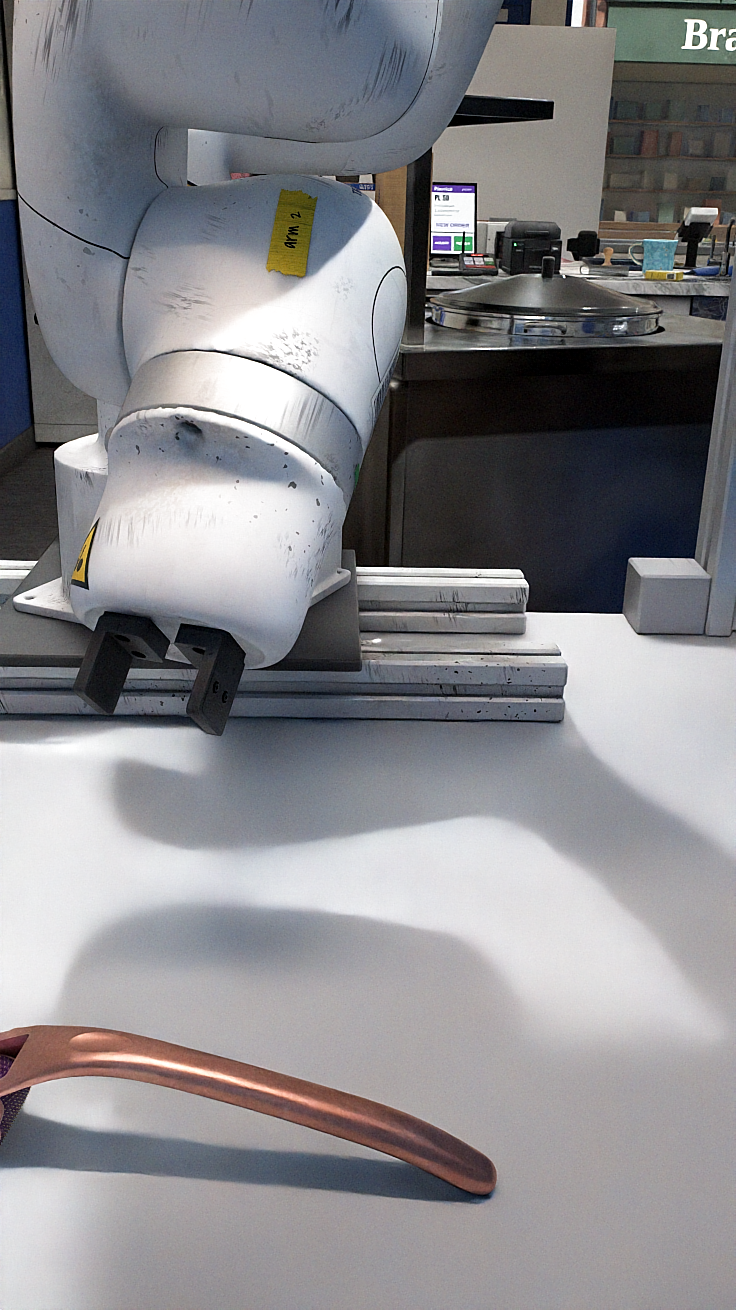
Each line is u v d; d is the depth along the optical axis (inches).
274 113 13.66
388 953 15.53
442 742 21.51
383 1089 13.18
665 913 16.56
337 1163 12.17
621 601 75.11
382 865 17.54
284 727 21.93
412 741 21.51
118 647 14.26
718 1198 11.88
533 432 68.52
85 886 16.82
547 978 15.12
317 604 24.04
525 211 212.73
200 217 14.67
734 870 17.67
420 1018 14.33
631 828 18.76
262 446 13.57
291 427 13.71
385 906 16.54
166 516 13.63
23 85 13.92
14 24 13.88
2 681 22.05
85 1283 10.77
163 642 14.37
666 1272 11.04
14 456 195.40
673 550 75.29
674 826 18.86
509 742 21.58
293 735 21.62
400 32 13.11
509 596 26.46
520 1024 14.27
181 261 14.52
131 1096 12.98
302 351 13.97
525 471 69.21
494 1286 10.85
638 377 69.93
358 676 21.96
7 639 21.76
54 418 206.70
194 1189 11.81
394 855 17.81
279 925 16.05
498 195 211.68
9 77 187.54
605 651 26.01
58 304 15.01
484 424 67.15
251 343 13.83
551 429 68.91
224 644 13.61
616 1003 14.69
